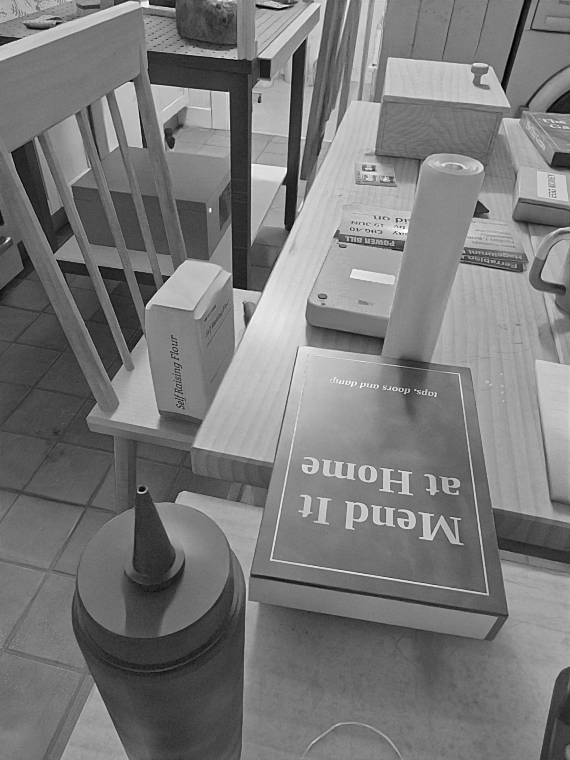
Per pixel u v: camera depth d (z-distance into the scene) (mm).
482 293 569
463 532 321
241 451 397
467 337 512
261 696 297
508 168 831
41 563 1124
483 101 790
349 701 297
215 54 1160
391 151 840
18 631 1023
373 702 297
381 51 1887
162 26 1345
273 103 3492
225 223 1690
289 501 331
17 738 897
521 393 458
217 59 1145
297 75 1865
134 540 152
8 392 1482
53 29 646
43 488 1259
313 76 3757
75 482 1275
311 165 2232
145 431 801
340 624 328
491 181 790
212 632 161
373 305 498
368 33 2221
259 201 1885
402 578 298
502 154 874
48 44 621
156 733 183
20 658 988
